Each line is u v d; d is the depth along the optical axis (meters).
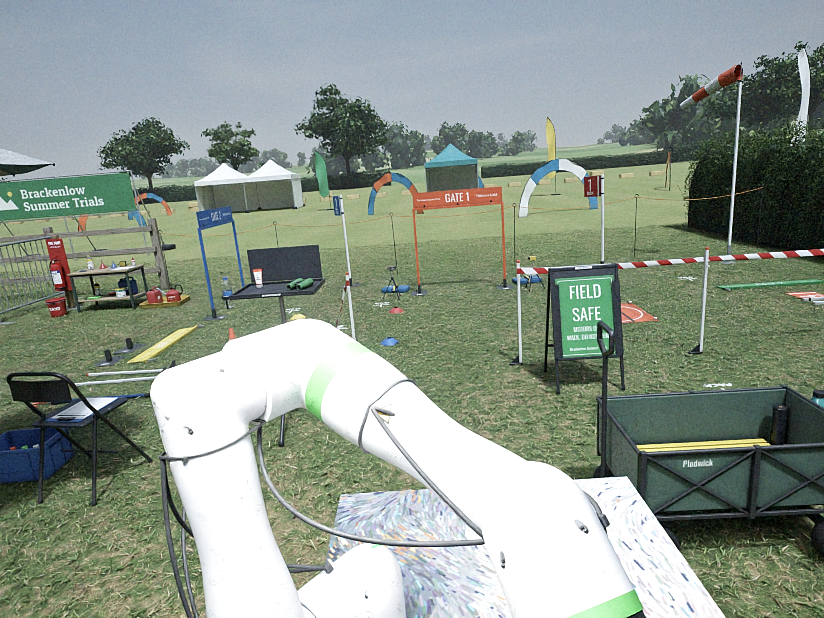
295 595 0.732
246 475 0.679
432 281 8.168
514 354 4.744
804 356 4.193
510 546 0.443
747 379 3.860
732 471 2.054
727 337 4.748
